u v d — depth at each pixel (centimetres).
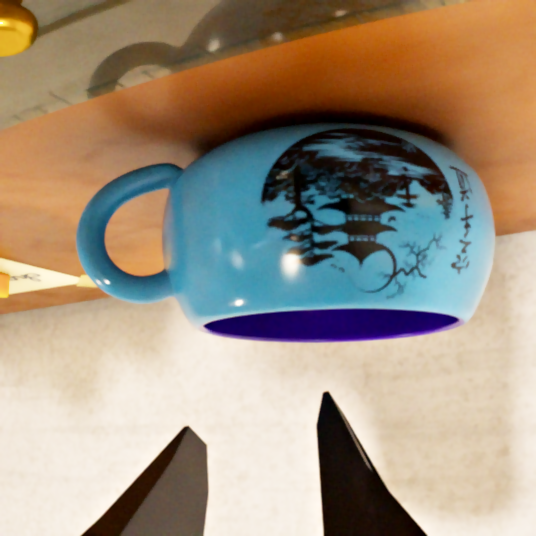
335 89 20.6
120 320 52.4
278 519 42.2
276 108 21.8
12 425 57.3
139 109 21.6
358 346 41.6
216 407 46.3
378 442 39.7
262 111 22.0
